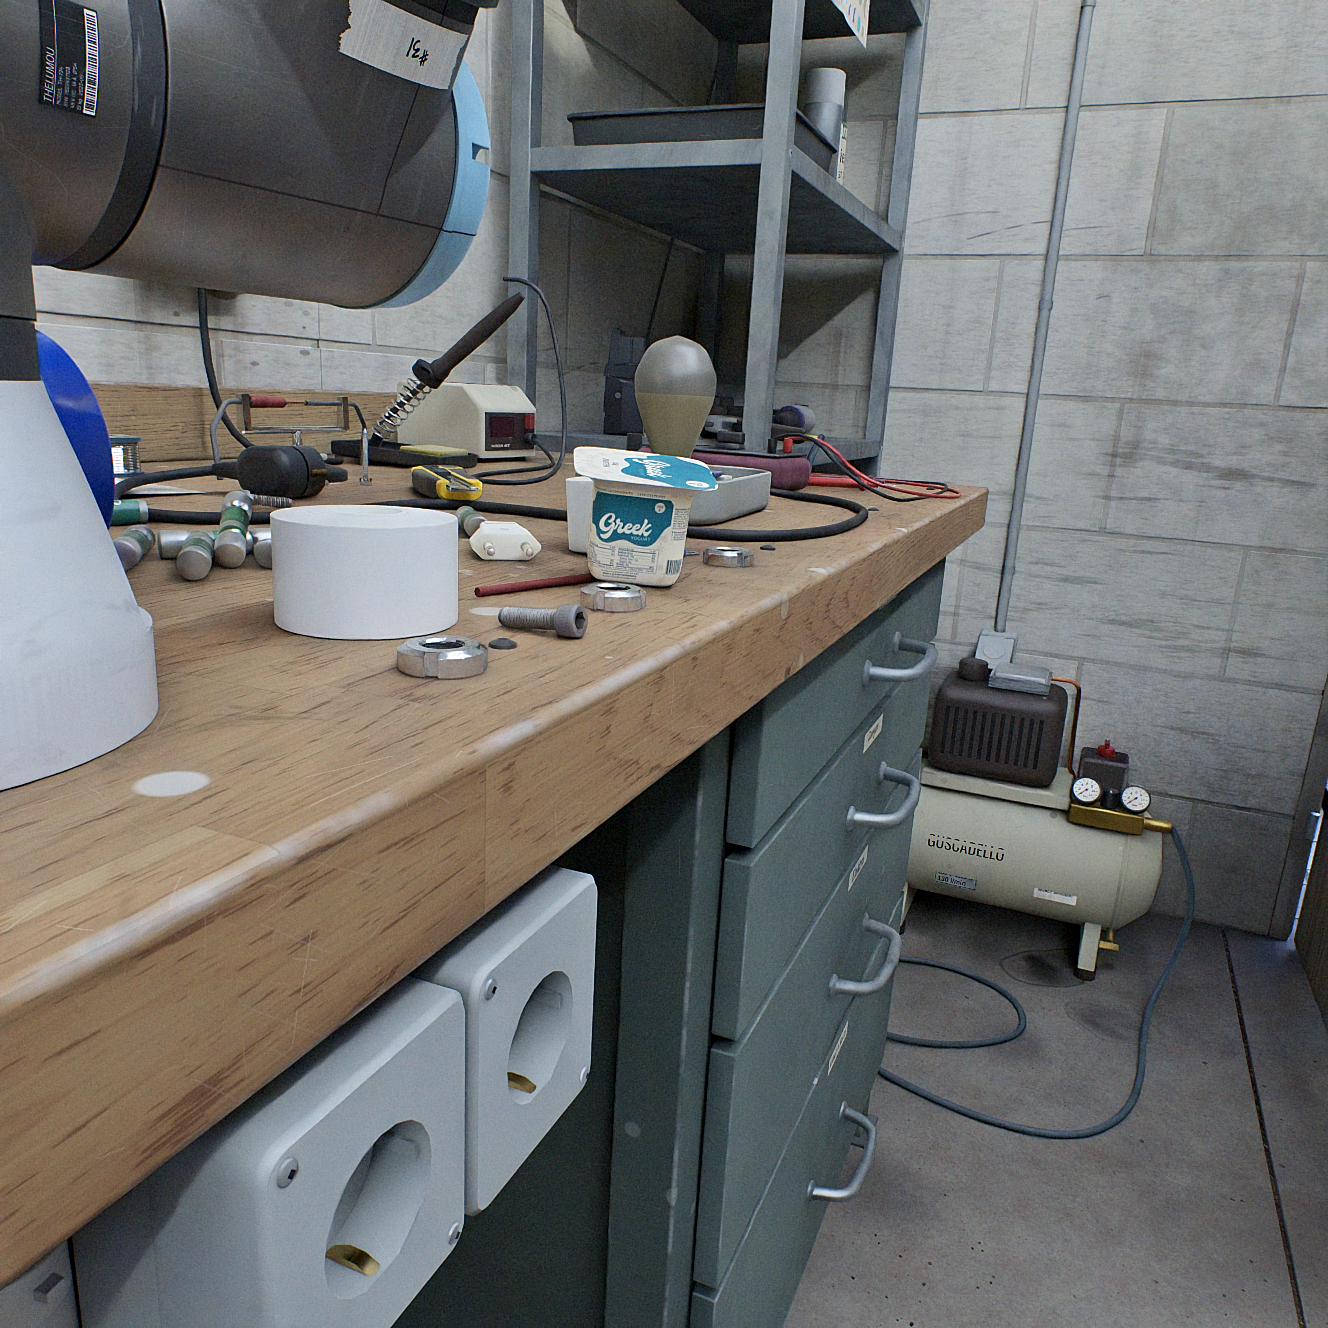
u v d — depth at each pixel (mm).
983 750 1857
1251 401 1863
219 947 181
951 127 1953
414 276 326
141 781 220
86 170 229
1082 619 2055
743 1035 669
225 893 181
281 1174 204
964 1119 1470
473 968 270
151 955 167
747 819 608
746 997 649
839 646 743
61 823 198
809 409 2024
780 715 622
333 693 289
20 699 211
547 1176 728
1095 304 1925
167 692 281
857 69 1995
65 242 244
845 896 920
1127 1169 1390
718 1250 686
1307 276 1789
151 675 257
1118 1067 1608
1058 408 1987
